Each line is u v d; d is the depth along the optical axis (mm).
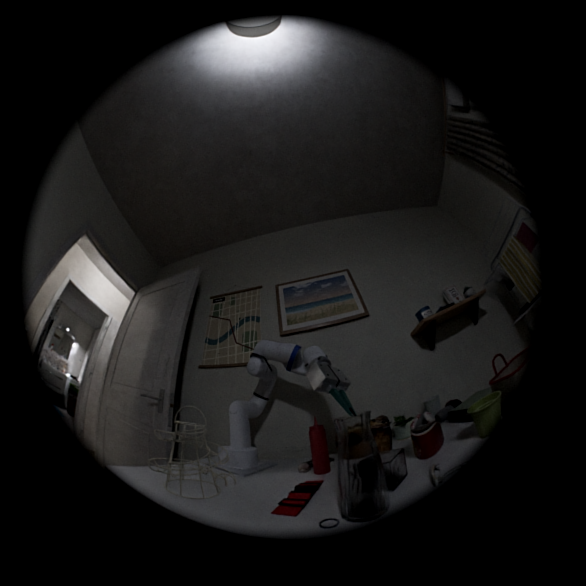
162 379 702
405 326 789
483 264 825
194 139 970
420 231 1260
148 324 1021
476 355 503
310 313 981
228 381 814
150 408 585
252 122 952
